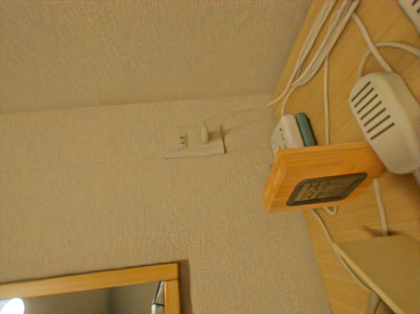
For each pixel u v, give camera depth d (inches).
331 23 9.24
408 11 5.34
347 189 8.04
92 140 16.38
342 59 8.90
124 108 17.72
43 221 13.76
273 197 8.06
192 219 13.97
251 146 16.37
